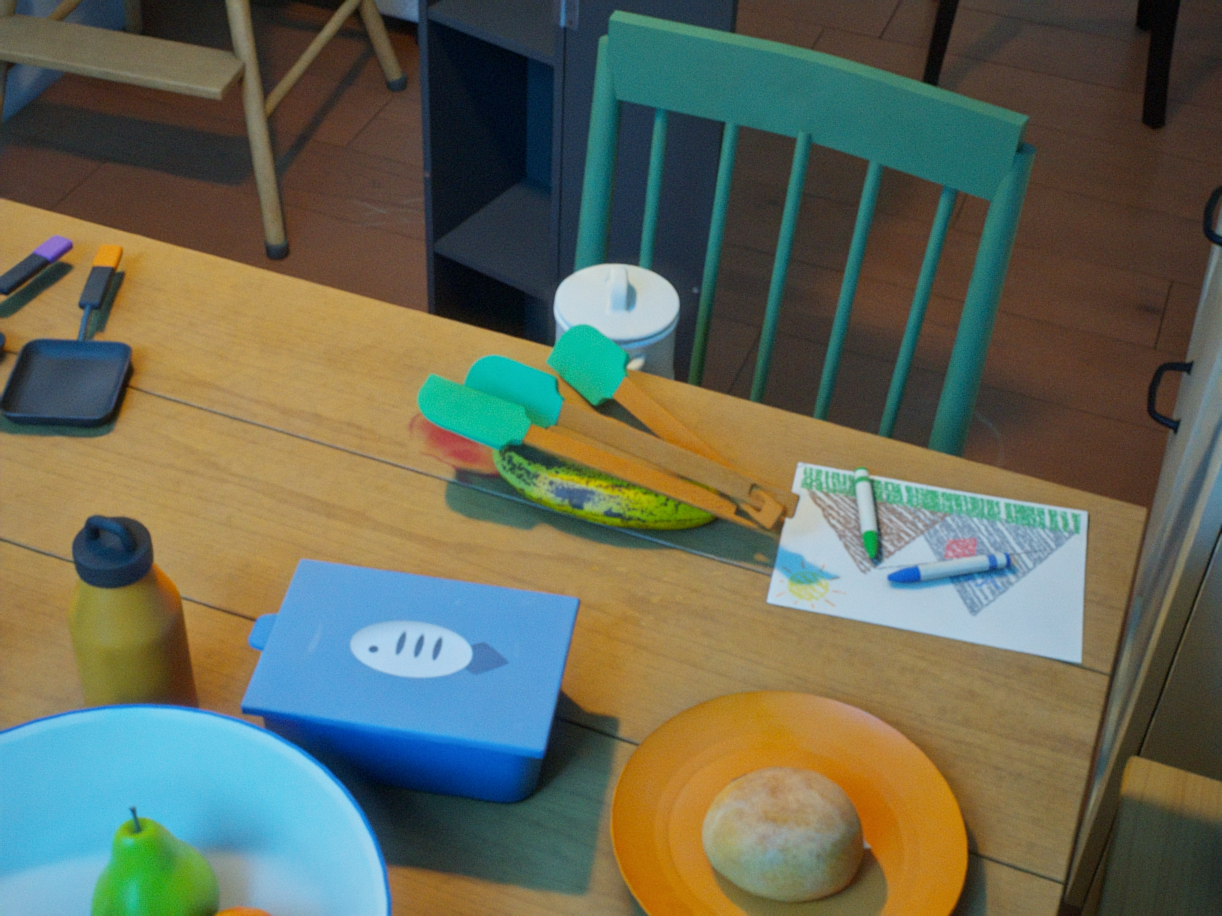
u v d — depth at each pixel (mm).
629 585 1229
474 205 2268
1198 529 1509
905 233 2902
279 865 1012
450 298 2310
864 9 3472
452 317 2334
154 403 1352
